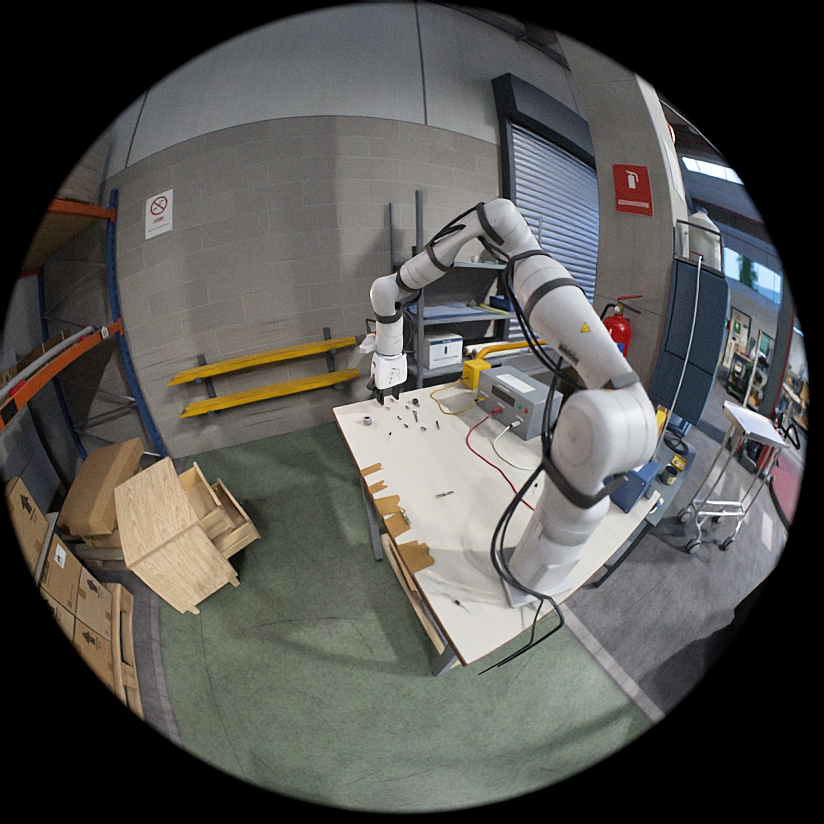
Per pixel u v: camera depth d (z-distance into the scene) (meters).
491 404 0.835
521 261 0.399
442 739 0.483
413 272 0.569
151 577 0.665
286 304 1.868
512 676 0.718
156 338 1.512
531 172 1.990
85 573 0.491
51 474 1.012
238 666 0.705
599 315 1.059
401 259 2.054
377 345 0.739
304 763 0.306
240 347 1.857
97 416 1.359
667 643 0.515
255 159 1.239
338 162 1.490
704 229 0.421
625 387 0.244
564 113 1.425
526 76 1.255
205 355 1.757
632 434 0.203
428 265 0.541
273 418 2.222
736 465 1.380
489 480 0.607
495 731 0.481
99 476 1.003
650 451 0.210
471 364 0.985
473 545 0.461
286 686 0.678
